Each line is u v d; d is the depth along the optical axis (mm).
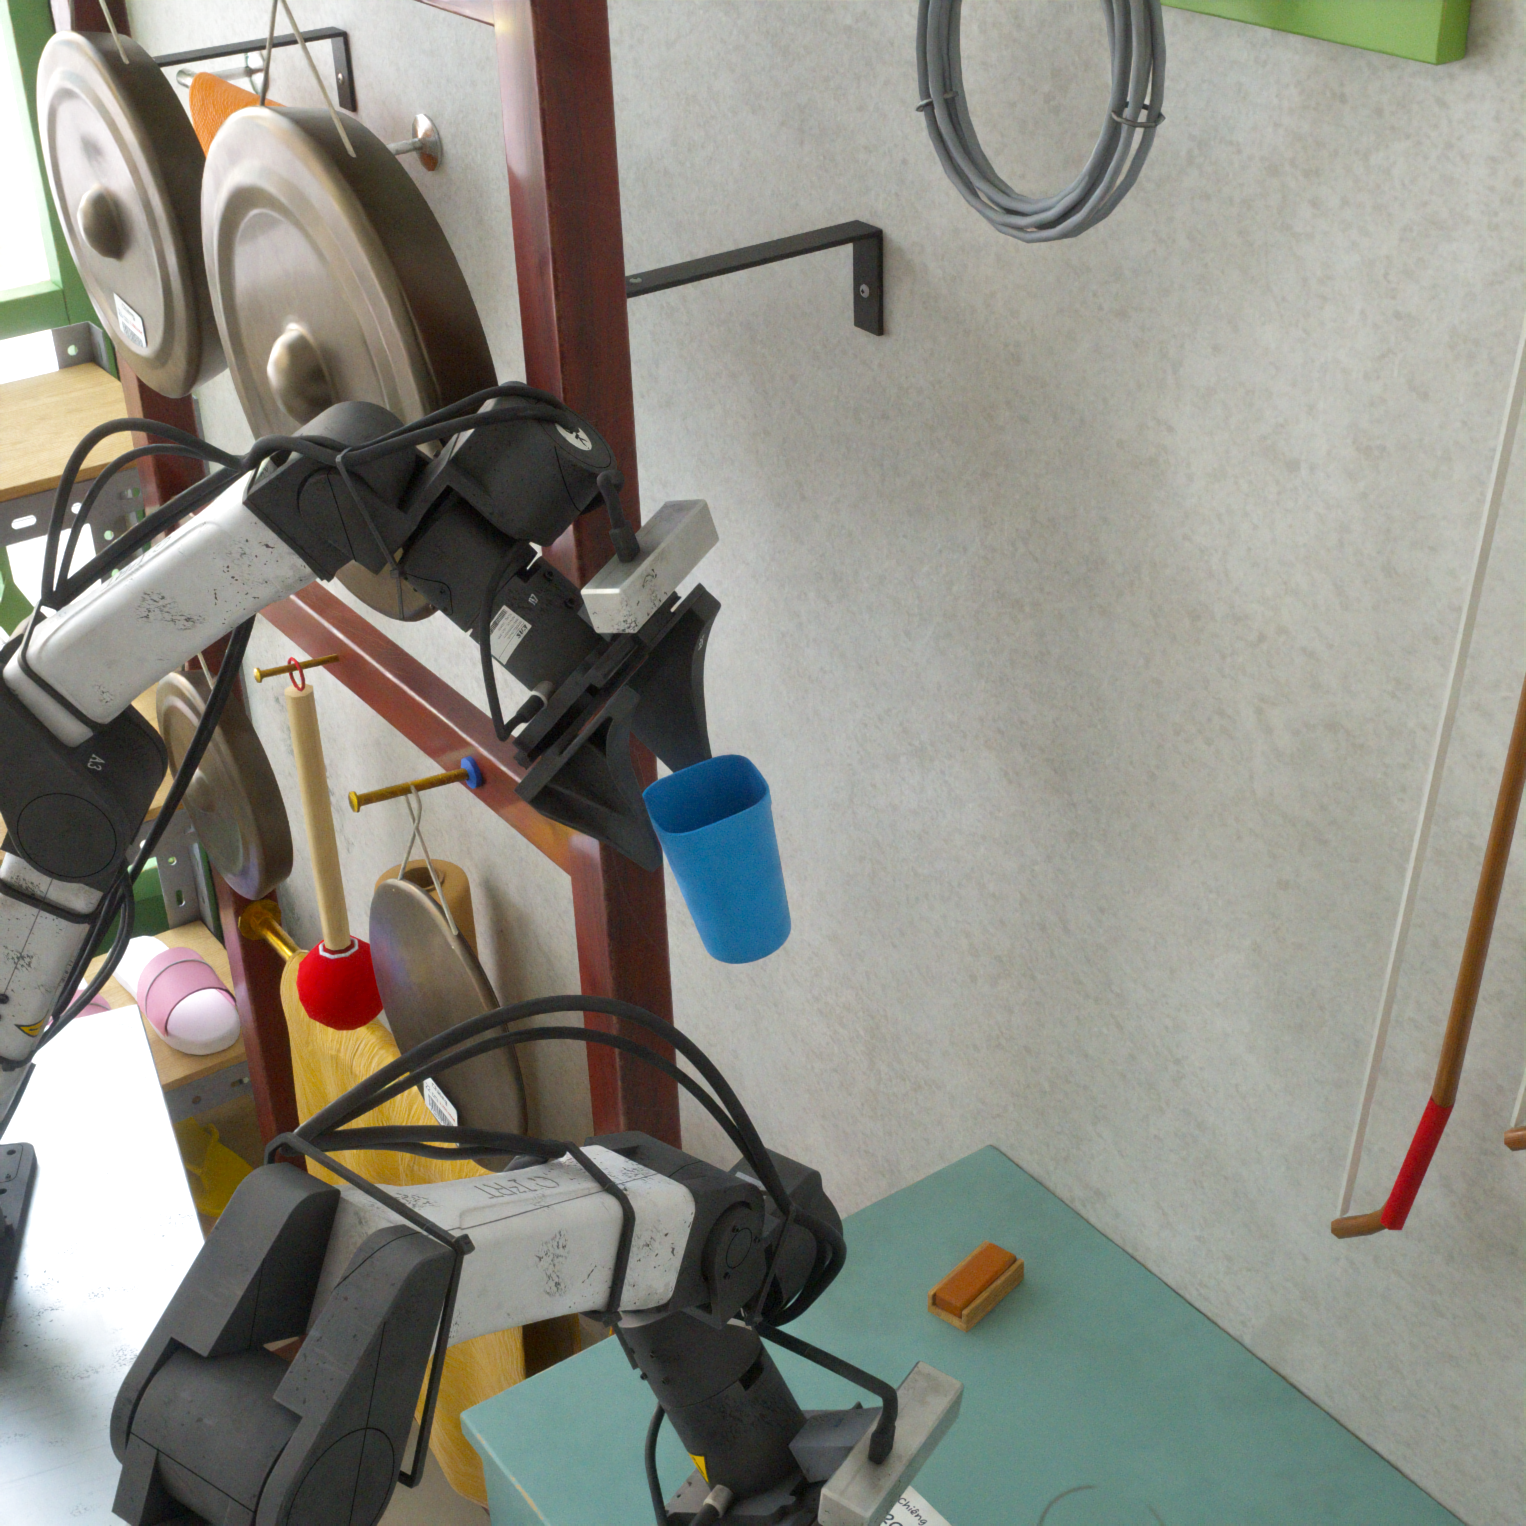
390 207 1238
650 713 1229
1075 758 1299
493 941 2158
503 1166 1549
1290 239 1038
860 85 1268
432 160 1732
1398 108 964
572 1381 1334
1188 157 1075
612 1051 1428
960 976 1478
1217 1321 1359
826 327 1371
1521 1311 1136
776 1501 1055
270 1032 2137
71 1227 1460
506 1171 988
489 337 1757
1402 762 1084
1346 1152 1210
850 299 1341
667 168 1464
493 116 1638
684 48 1404
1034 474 1248
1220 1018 1264
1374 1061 1099
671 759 1241
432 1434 2034
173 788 1334
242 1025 2159
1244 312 1077
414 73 1721
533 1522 1261
